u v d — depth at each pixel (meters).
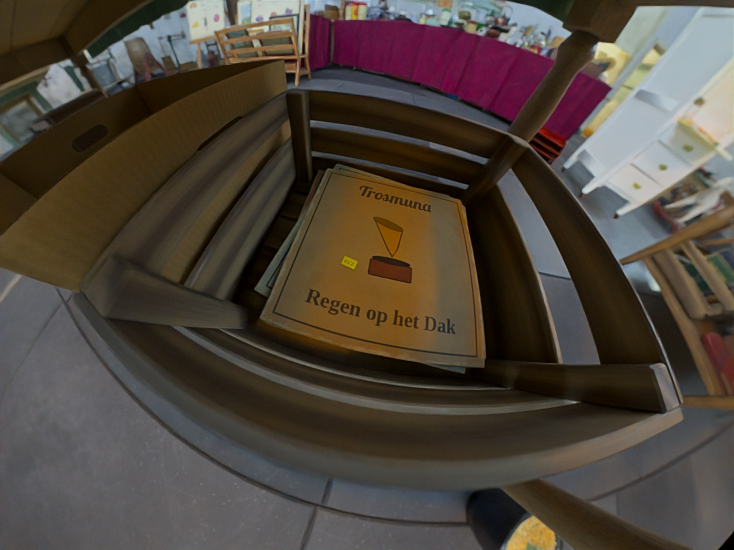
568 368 0.062
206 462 0.155
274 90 0.247
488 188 0.249
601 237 0.078
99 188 0.069
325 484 0.153
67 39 0.273
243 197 0.203
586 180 0.875
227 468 0.157
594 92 0.663
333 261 0.205
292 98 0.228
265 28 1.366
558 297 0.354
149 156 0.100
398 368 0.168
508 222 0.200
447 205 0.267
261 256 0.263
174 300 0.090
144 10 0.276
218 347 0.096
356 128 0.963
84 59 0.372
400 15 1.446
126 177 0.086
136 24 0.317
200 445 0.174
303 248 0.214
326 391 0.084
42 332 0.203
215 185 0.147
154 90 0.316
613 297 0.058
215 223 0.194
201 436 0.186
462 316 0.159
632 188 0.437
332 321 0.162
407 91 1.682
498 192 0.231
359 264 0.203
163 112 0.101
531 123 0.234
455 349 0.137
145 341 0.053
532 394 0.075
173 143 0.118
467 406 0.071
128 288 0.060
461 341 0.142
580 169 1.000
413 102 1.412
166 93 0.321
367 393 0.088
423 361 0.133
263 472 0.160
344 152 0.315
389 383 0.125
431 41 1.428
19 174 0.123
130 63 1.728
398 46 1.706
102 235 0.074
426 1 1.767
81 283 0.052
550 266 0.427
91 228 0.067
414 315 0.164
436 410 0.072
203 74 0.277
